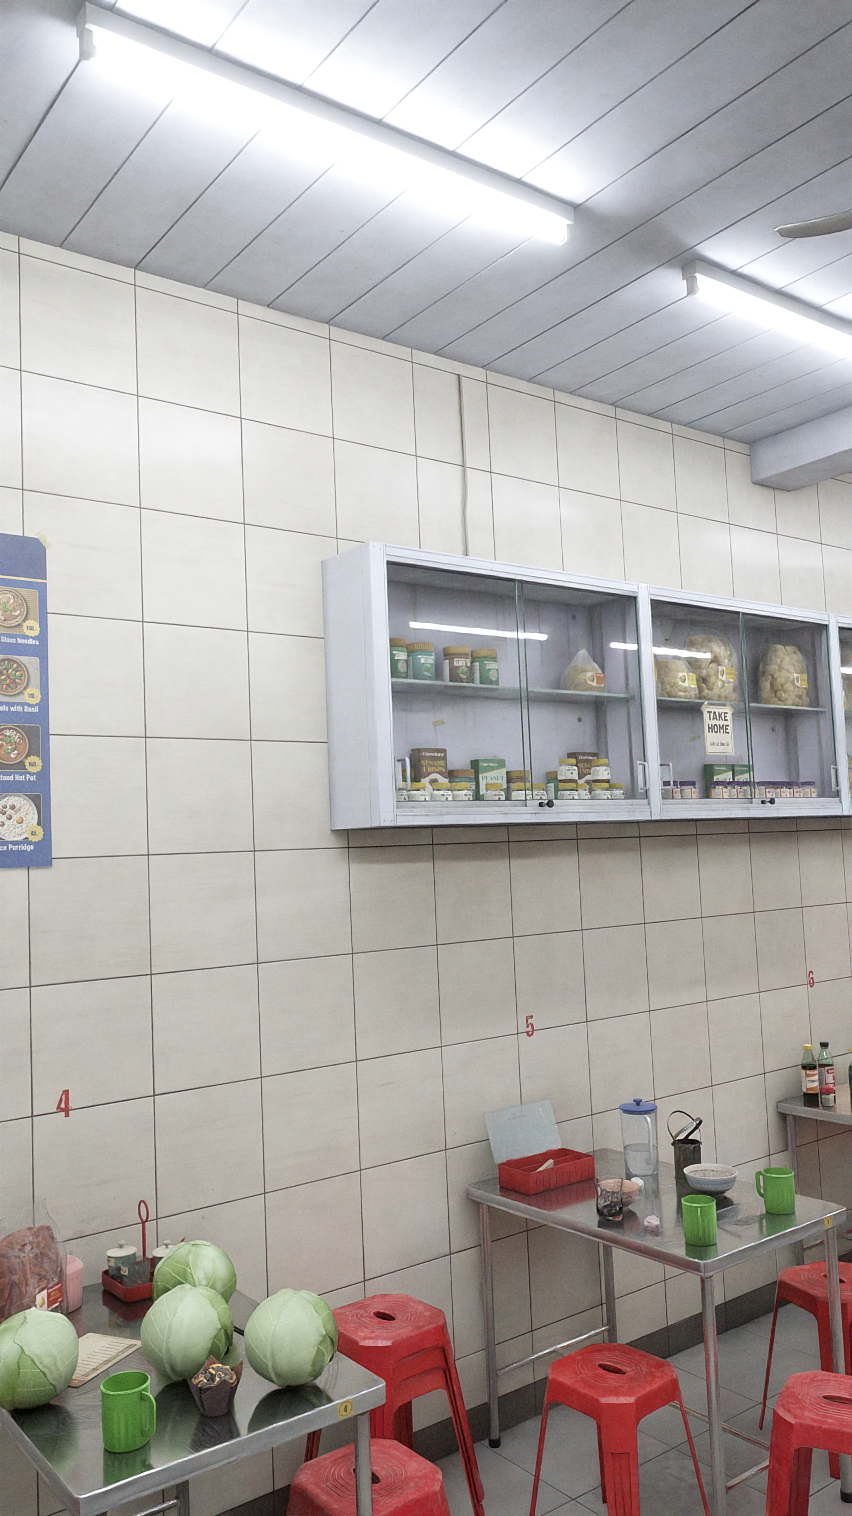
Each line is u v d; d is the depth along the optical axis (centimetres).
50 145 250.9
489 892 359.3
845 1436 249.9
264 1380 218.8
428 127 250.2
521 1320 352.0
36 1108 270.5
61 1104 274.1
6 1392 204.7
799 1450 279.9
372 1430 276.4
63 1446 197.1
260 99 232.6
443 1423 331.5
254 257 301.1
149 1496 278.5
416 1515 230.3
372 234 292.4
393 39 222.7
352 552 318.7
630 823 400.1
